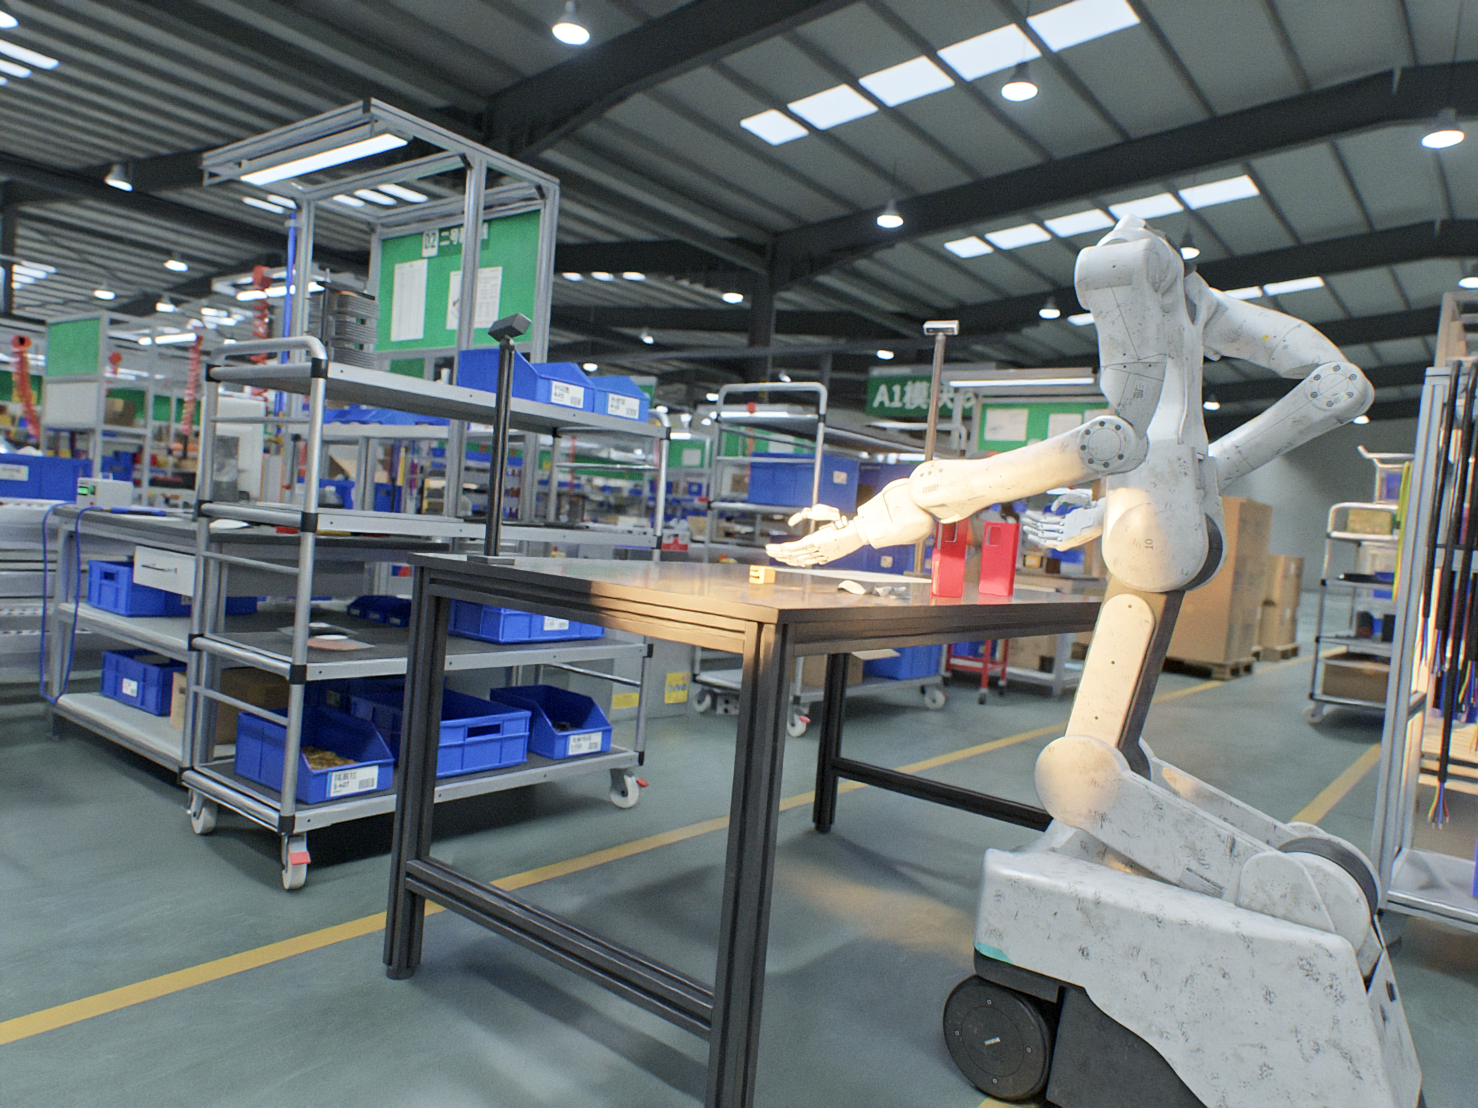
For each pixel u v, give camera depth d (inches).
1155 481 64.20
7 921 77.47
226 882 87.77
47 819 100.00
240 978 71.21
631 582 61.25
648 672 119.13
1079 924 60.33
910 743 171.19
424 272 150.91
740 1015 52.96
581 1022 68.81
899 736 176.36
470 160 122.90
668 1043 67.05
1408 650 91.33
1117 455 59.72
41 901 81.36
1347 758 194.87
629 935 83.46
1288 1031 55.55
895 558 190.28
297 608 85.02
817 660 178.25
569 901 89.55
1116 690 66.65
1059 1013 66.14
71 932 76.37
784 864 104.20
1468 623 107.61
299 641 85.08
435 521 95.35
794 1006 73.69
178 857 92.64
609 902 90.09
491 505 68.49
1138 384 58.99
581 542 108.90
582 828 110.23
